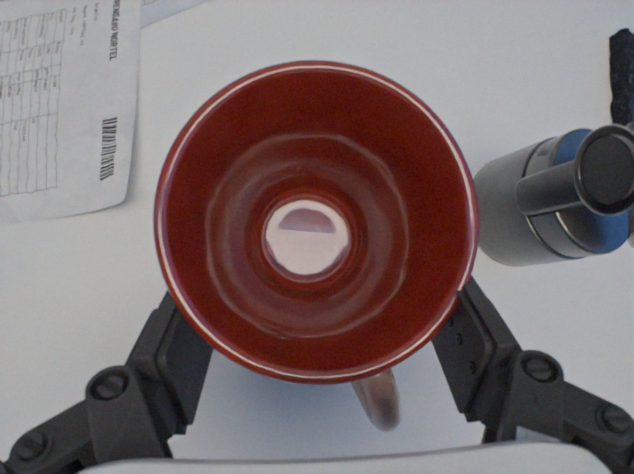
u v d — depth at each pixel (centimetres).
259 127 11.6
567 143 13.6
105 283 17.6
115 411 6.7
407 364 18.9
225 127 10.5
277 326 11.6
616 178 9.4
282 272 17.8
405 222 13.2
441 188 11.1
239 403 17.9
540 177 13.1
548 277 20.0
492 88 20.4
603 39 21.9
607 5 22.2
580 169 10.8
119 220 17.8
